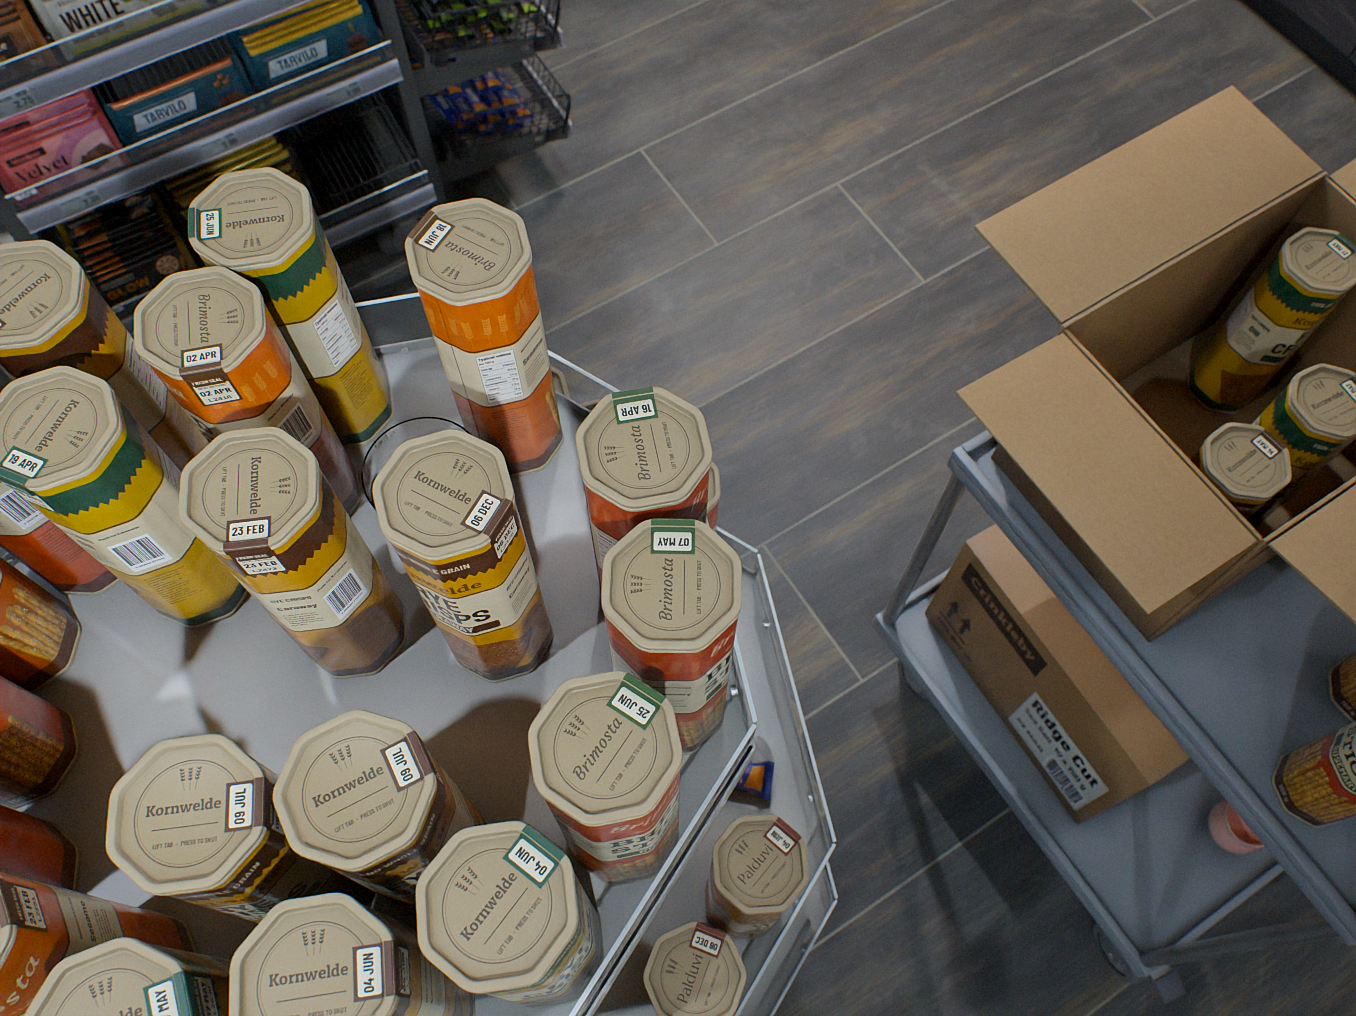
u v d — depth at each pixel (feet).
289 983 1.715
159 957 1.717
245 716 2.668
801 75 8.327
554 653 2.740
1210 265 3.787
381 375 2.923
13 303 2.240
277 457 2.098
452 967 1.714
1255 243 3.881
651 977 2.826
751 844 2.965
